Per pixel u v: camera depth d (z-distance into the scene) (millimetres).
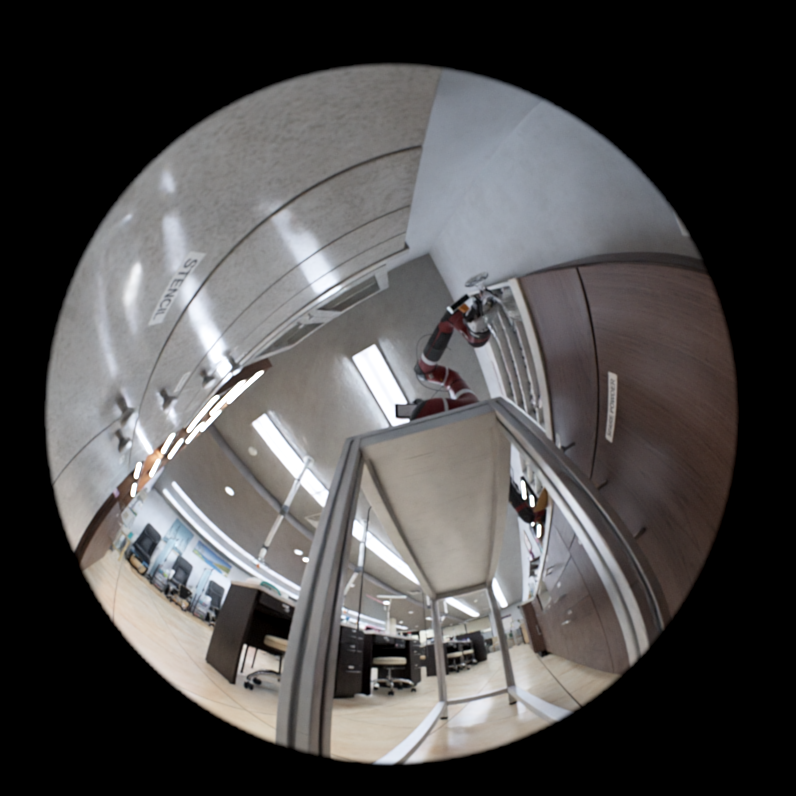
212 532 3593
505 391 1404
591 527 135
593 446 264
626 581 59
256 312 245
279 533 2940
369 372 1933
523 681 369
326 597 165
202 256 76
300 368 1964
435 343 904
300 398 2097
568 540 442
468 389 910
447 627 7318
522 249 538
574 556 399
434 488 540
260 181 51
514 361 1025
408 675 1102
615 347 150
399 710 338
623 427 174
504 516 554
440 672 479
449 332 846
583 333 201
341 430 2254
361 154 63
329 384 2038
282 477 2570
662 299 51
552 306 241
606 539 110
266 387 2040
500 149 215
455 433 425
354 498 337
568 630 379
